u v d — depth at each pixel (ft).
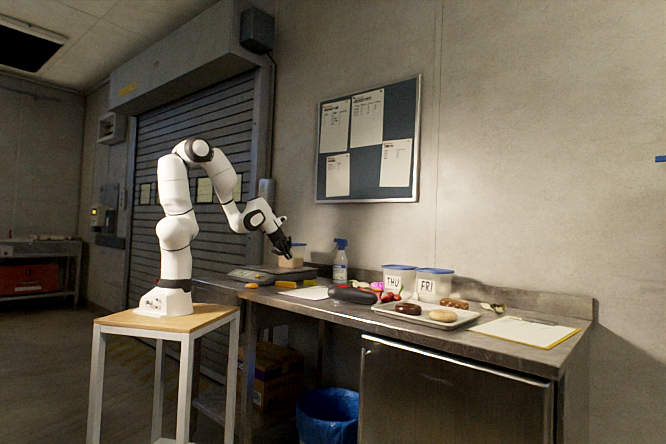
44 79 15.811
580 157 4.525
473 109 5.417
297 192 7.740
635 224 4.152
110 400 7.885
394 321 3.900
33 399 7.797
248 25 7.682
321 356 6.544
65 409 7.444
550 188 4.717
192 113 10.418
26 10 10.534
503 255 5.039
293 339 7.581
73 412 7.342
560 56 4.724
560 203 4.636
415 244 5.907
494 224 5.138
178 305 4.643
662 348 3.951
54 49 12.306
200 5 9.957
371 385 3.880
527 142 4.921
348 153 6.797
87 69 14.561
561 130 4.672
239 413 5.855
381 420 3.779
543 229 4.743
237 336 5.234
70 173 16.947
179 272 4.674
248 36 7.661
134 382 8.800
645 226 4.095
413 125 5.959
